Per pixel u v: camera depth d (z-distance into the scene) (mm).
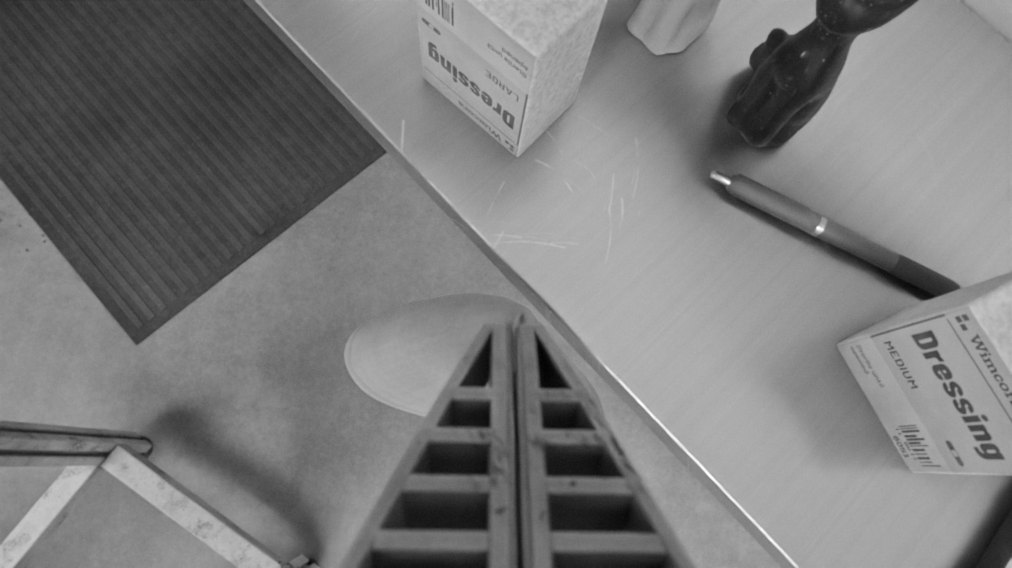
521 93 268
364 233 1241
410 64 331
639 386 296
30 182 1211
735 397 298
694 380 299
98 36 1303
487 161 320
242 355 1162
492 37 251
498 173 318
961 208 335
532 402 112
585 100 333
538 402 112
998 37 366
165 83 1285
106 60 1288
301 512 1100
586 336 300
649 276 311
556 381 122
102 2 1324
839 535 285
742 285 313
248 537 973
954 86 355
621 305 306
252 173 1252
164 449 1109
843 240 314
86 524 1068
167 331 1162
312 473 1118
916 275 312
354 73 327
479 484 97
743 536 1149
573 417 115
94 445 920
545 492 96
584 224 315
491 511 93
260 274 1204
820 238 319
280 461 1119
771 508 286
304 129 1283
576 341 304
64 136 1241
